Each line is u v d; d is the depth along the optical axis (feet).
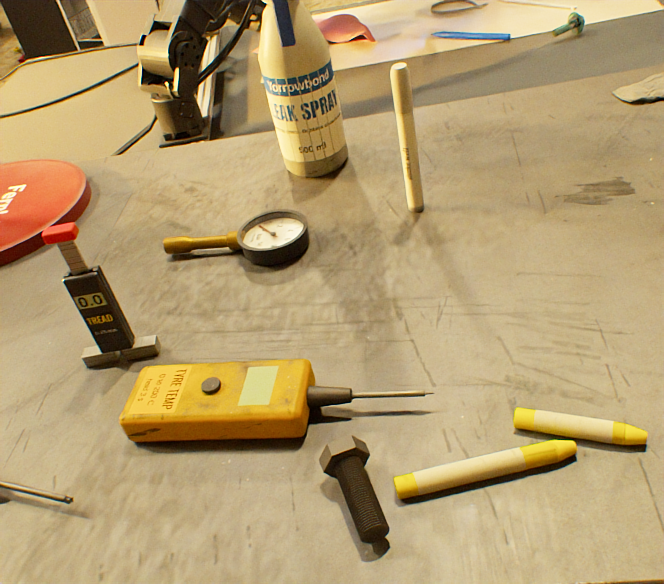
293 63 2.218
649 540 1.262
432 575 1.280
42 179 2.755
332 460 1.412
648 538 1.265
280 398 1.564
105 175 2.793
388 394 1.566
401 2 4.509
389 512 1.393
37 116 4.119
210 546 1.409
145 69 3.265
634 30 3.531
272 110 2.381
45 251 2.419
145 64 3.228
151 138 3.609
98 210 2.580
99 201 2.633
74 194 2.599
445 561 1.296
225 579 1.349
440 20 4.136
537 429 1.464
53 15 11.846
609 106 2.483
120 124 3.820
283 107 2.324
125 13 11.995
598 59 3.360
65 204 2.560
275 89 2.295
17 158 3.703
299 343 1.823
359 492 1.358
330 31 4.177
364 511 1.330
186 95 3.236
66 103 4.203
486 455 1.417
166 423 1.590
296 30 2.193
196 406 1.593
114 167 2.835
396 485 1.395
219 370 1.672
